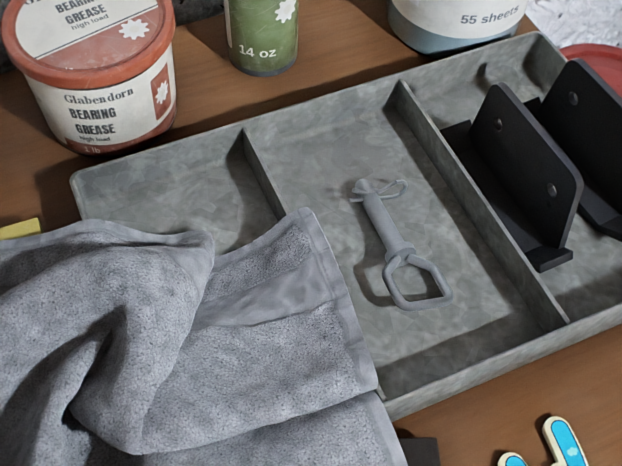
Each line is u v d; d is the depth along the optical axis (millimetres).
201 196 520
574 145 531
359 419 399
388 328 469
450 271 492
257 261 477
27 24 488
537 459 430
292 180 529
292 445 388
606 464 429
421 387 414
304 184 527
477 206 498
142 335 391
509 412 444
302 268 457
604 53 813
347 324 433
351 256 496
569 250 482
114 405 383
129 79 481
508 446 433
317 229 463
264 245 480
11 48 474
